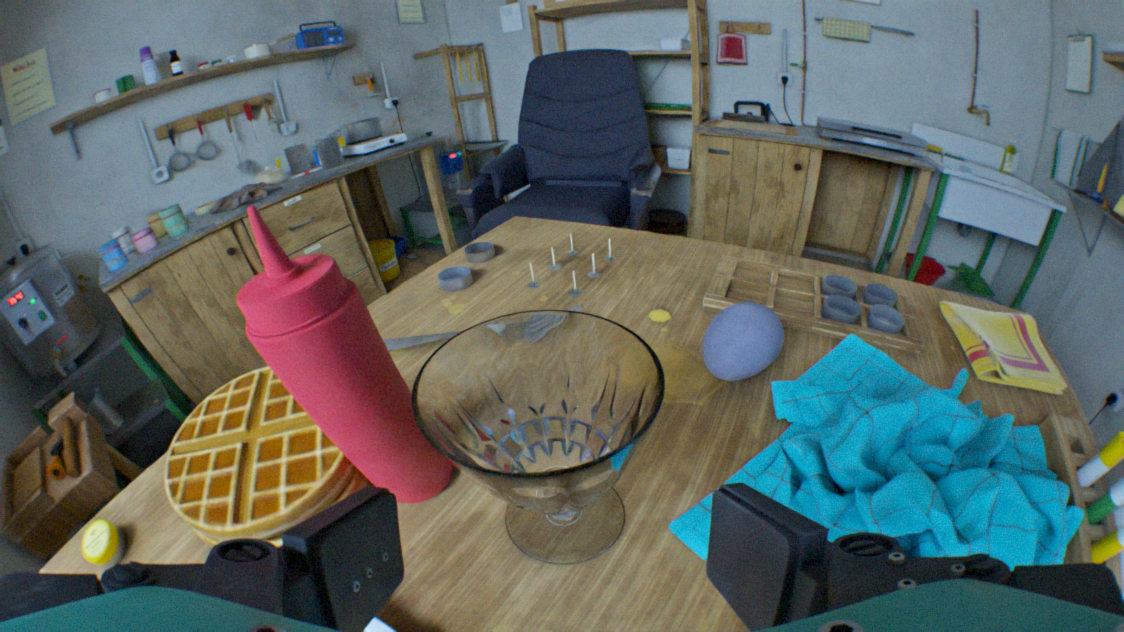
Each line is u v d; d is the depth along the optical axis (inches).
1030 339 9.11
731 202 63.86
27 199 25.29
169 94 41.07
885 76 48.77
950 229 57.69
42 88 20.30
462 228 112.80
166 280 37.43
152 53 34.56
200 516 6.41
